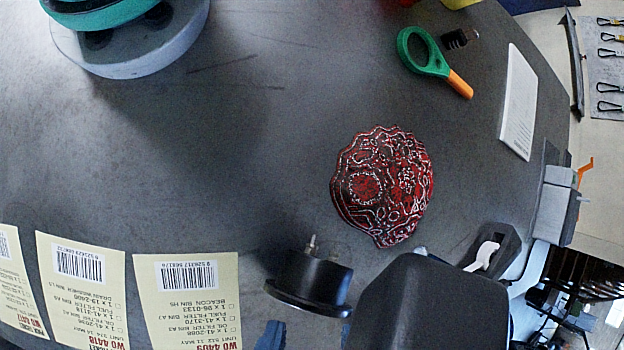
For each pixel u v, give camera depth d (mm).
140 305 217
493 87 369
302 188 264
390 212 266
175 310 231
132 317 215
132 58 148
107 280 200
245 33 218
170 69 199
